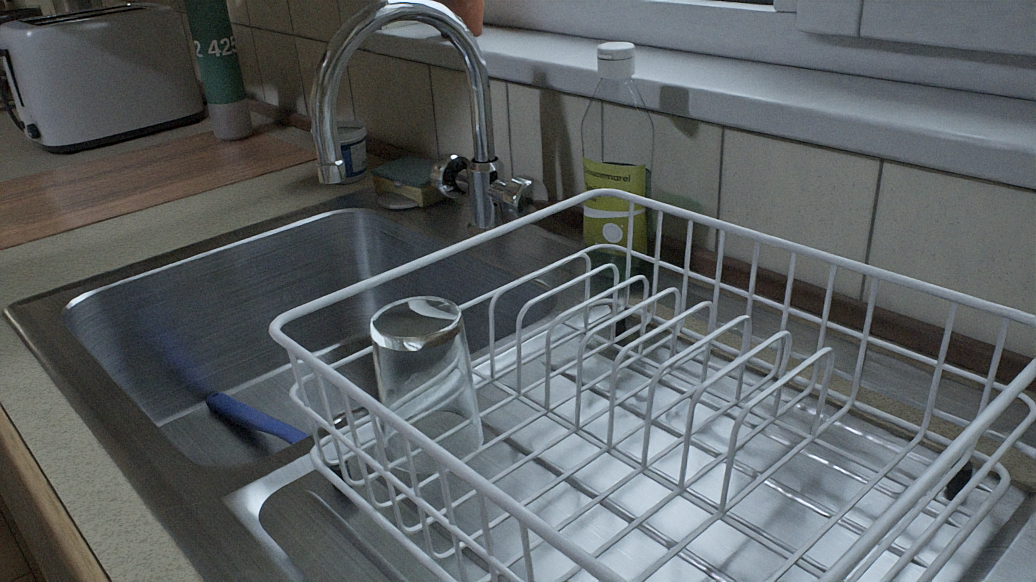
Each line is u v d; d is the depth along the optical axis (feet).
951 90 2.282
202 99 5.149
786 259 2.477
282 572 1.625
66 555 1.724
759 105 2.318
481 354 2.304
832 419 1.856
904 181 2.123
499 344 2.347
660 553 1.642
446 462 1.283
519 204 2.808
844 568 1.048
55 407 2.202
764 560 1.611
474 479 1.239
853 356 2.191
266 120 4.671
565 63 2.851
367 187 3.553
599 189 2.282
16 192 3.764
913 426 1.813
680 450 1.921
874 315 2.265
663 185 2.738
